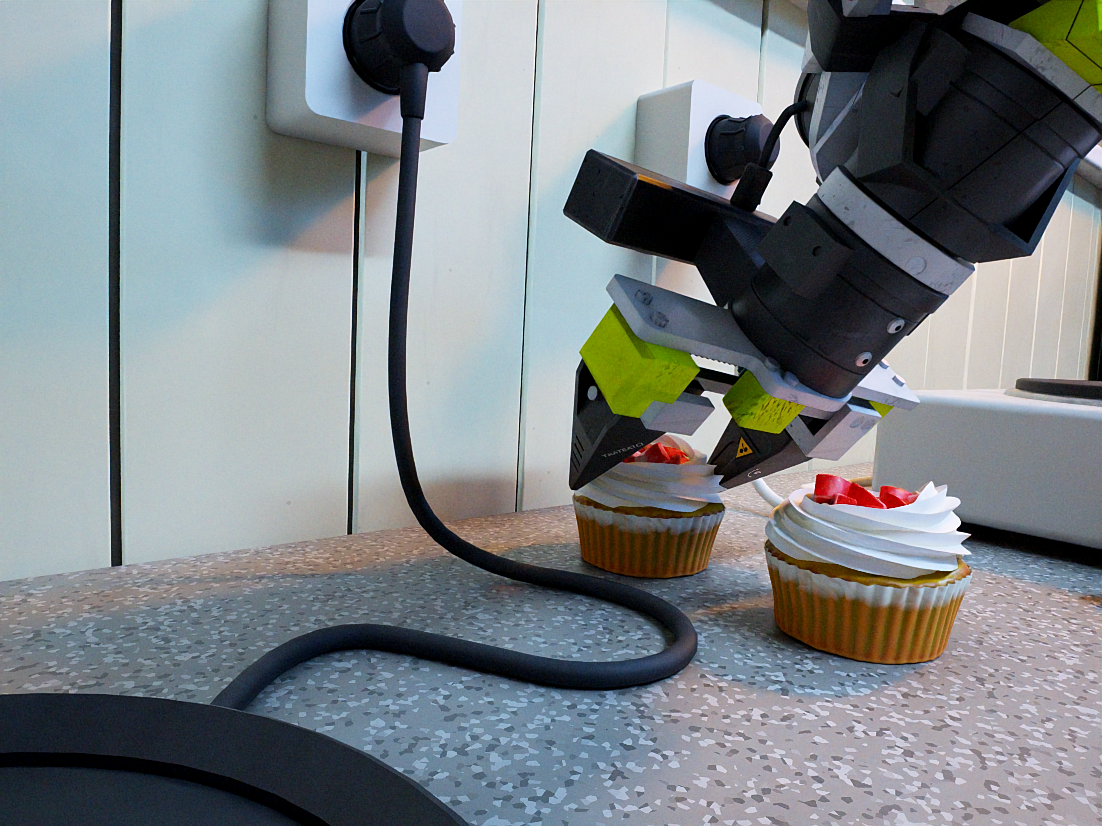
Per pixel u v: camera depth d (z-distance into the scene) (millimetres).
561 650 233
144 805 122
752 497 487
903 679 222
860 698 209
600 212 272
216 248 309
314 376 342
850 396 278
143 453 299
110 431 295
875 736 188
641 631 251
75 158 274
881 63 231
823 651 241
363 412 359
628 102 448
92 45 273
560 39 411
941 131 218
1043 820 155
